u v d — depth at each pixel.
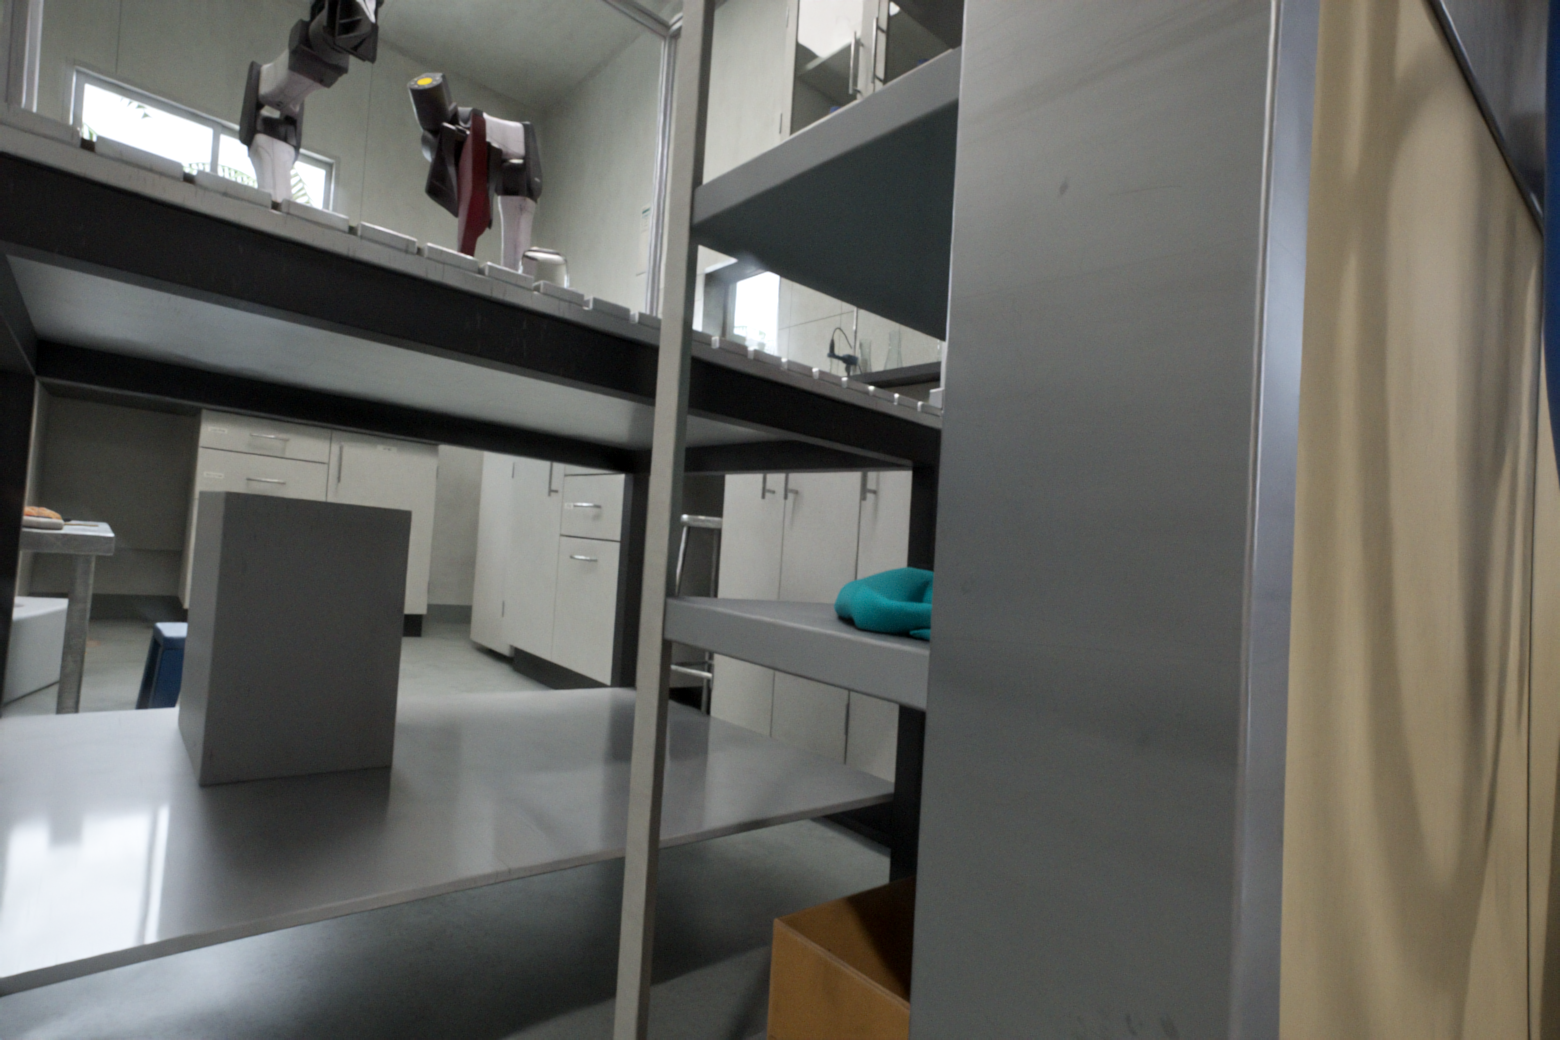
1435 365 0.414
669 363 0.705
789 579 2.068
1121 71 0.295
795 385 1.049
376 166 4.779
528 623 3.375
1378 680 0.355
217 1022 0.999
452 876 0.821
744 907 1.453
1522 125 0.525
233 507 1.028
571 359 0.843
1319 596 0.303
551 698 1.750
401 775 1.126
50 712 2.285
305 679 1.085
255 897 0.740
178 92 4.172
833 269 0.769
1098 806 0.282
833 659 0.522
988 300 0.335
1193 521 0.264
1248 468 0.252
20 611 2.437
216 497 1.094
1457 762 0.456
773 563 2.124
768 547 2.145
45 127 0.563
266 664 1.055
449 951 1.205
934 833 0.337
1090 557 0.291
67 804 0.923
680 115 0.722
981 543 0.329
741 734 1.589
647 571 0.709
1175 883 0.260
